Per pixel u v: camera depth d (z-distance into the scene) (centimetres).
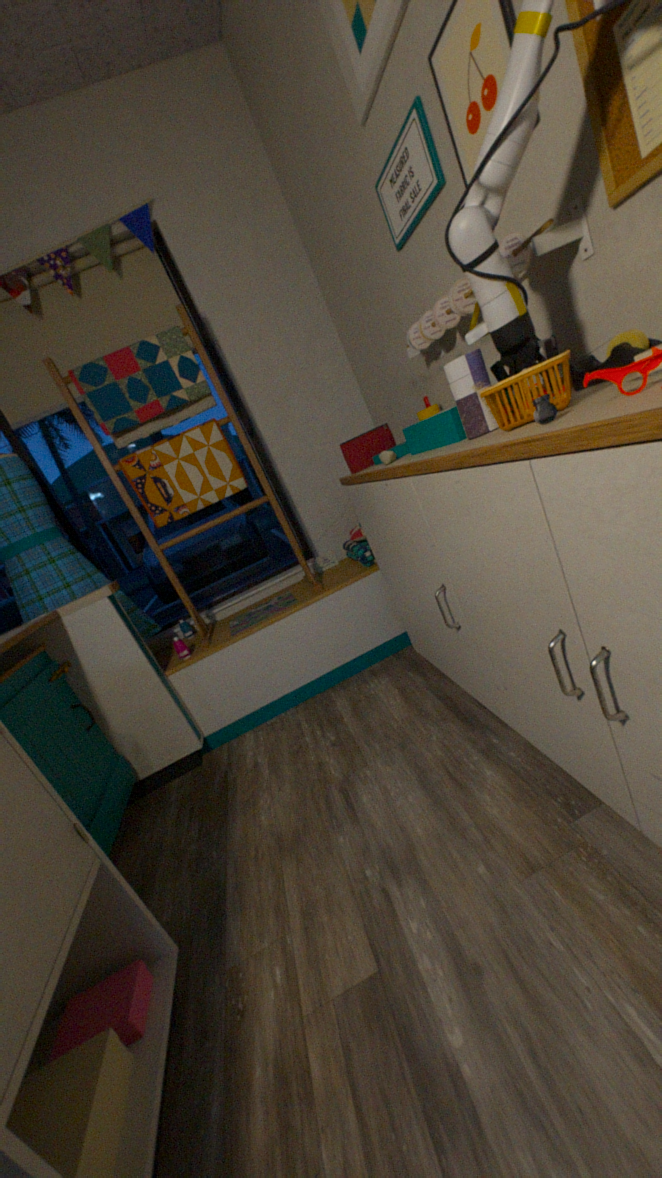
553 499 63.2
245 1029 93.2
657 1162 58.0
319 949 101.9
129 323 213.2
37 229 192.9
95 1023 90.2
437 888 103.2
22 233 192.1
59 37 166.0
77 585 193.6
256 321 219.0
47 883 79.7
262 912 117.2
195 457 199.8
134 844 167.4
